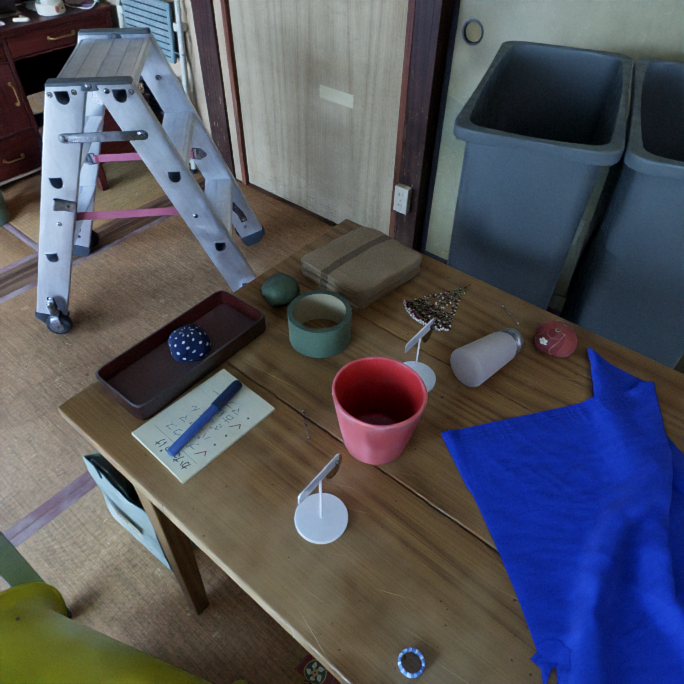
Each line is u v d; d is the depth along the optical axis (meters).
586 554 0.592
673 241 0.954
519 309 0.884
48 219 1.591
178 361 0.792
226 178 1.993
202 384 0.762
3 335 1.832
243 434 0.706
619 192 1.009
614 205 1.028
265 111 2.219
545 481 0.662
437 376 0.782
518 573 0.584
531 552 0.600
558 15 1.406
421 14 1.574
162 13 2.227
